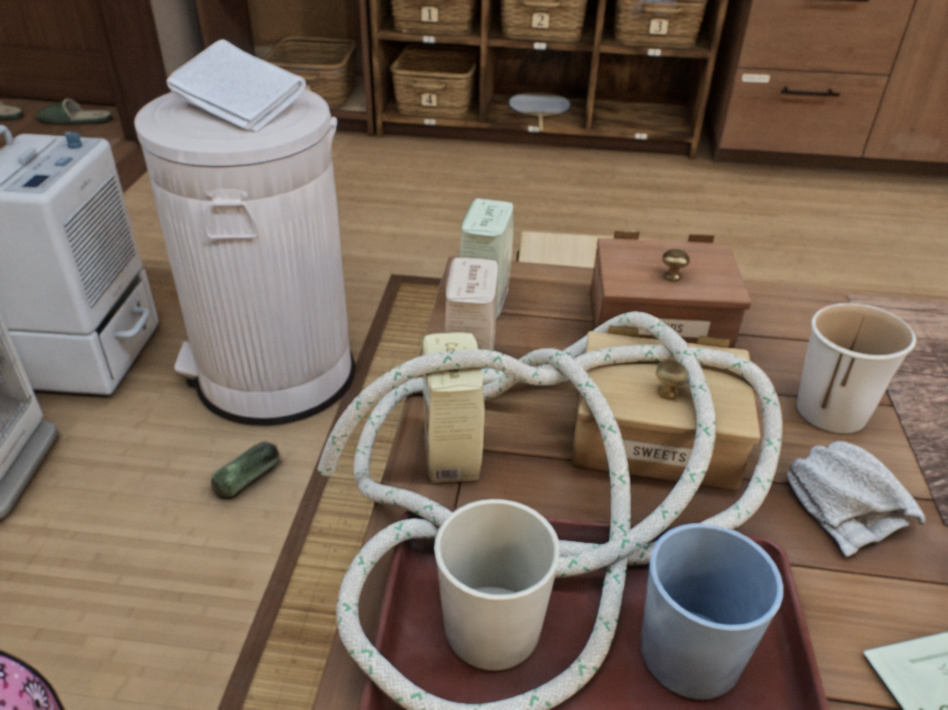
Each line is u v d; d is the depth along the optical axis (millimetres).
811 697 422
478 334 599
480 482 559
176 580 1365
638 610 474
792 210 2455
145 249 2213
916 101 2456
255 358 1570
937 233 2354
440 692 432
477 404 514
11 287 1560
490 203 702
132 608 1321
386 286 2088
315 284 1541
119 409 1699
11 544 1420
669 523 486
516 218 2390
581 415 531
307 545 1428
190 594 1343
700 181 2604
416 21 2606
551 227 2350
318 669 1241
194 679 1226
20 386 1560
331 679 442
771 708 429
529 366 537
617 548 472
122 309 1735
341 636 431
